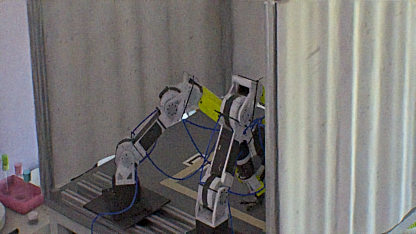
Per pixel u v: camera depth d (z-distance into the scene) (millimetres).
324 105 2864
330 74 2863
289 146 2760
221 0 4043
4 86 3979
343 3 2857
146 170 3657
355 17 2901
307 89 2796
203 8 3990
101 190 3471
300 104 2775
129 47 3737
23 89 4055
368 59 3002
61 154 3574
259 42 4006
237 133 3097
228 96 3106
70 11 3484
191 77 3299
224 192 3079
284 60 2678
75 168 3624
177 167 3668
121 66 3732
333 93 2896
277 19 2634
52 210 3526
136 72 3780
